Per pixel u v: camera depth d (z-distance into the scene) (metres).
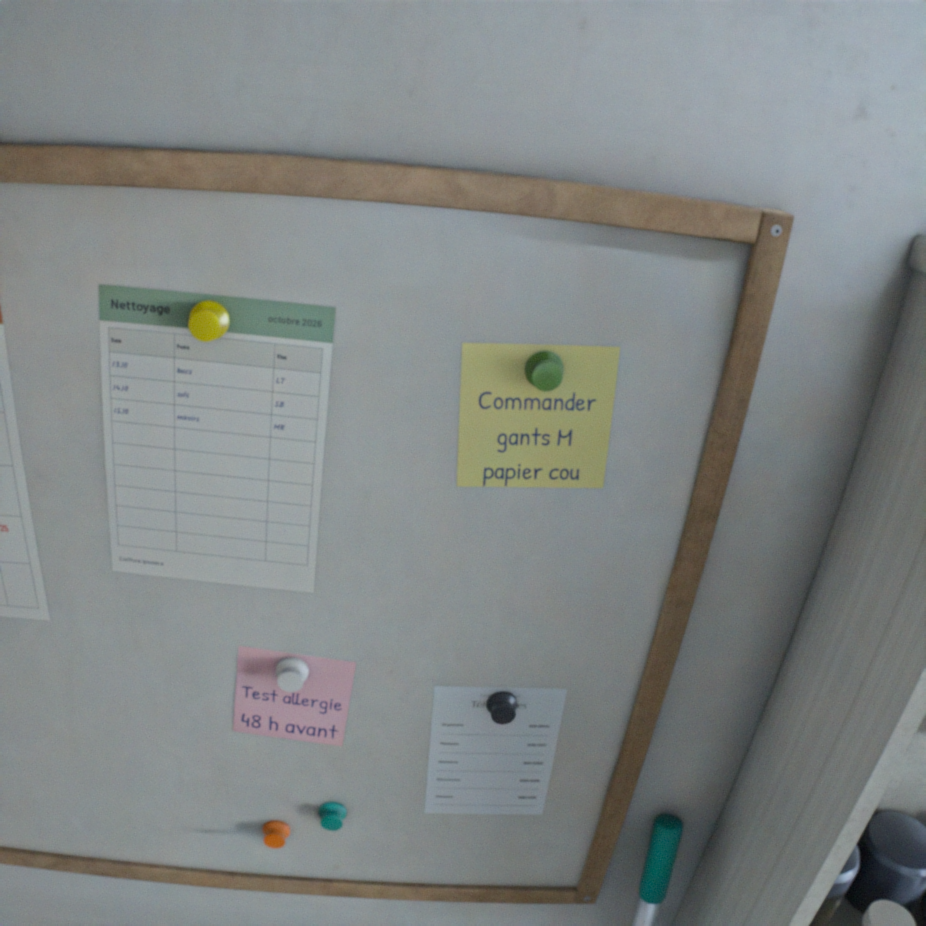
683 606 0.599
